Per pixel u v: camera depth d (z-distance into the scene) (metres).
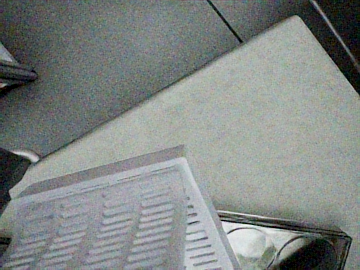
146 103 0.271
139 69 1.093
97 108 1.097
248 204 0.285
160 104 0.271
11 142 1.090
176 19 1.083
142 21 1.077
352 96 0.281
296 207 0.288
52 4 1.053
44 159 0.271
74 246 0.056
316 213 0.290
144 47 1.086
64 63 1.075
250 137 0.279
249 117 0.277
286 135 0.281
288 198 0.287
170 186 0.063
